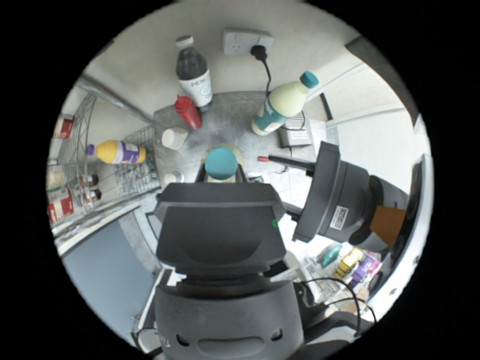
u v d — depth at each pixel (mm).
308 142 395
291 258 273
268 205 81
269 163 454
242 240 59
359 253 914
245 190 87
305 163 107
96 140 211
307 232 93
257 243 58
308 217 94
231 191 85
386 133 295
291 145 384
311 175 110
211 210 73
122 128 308
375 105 321
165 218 62
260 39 97
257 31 79
